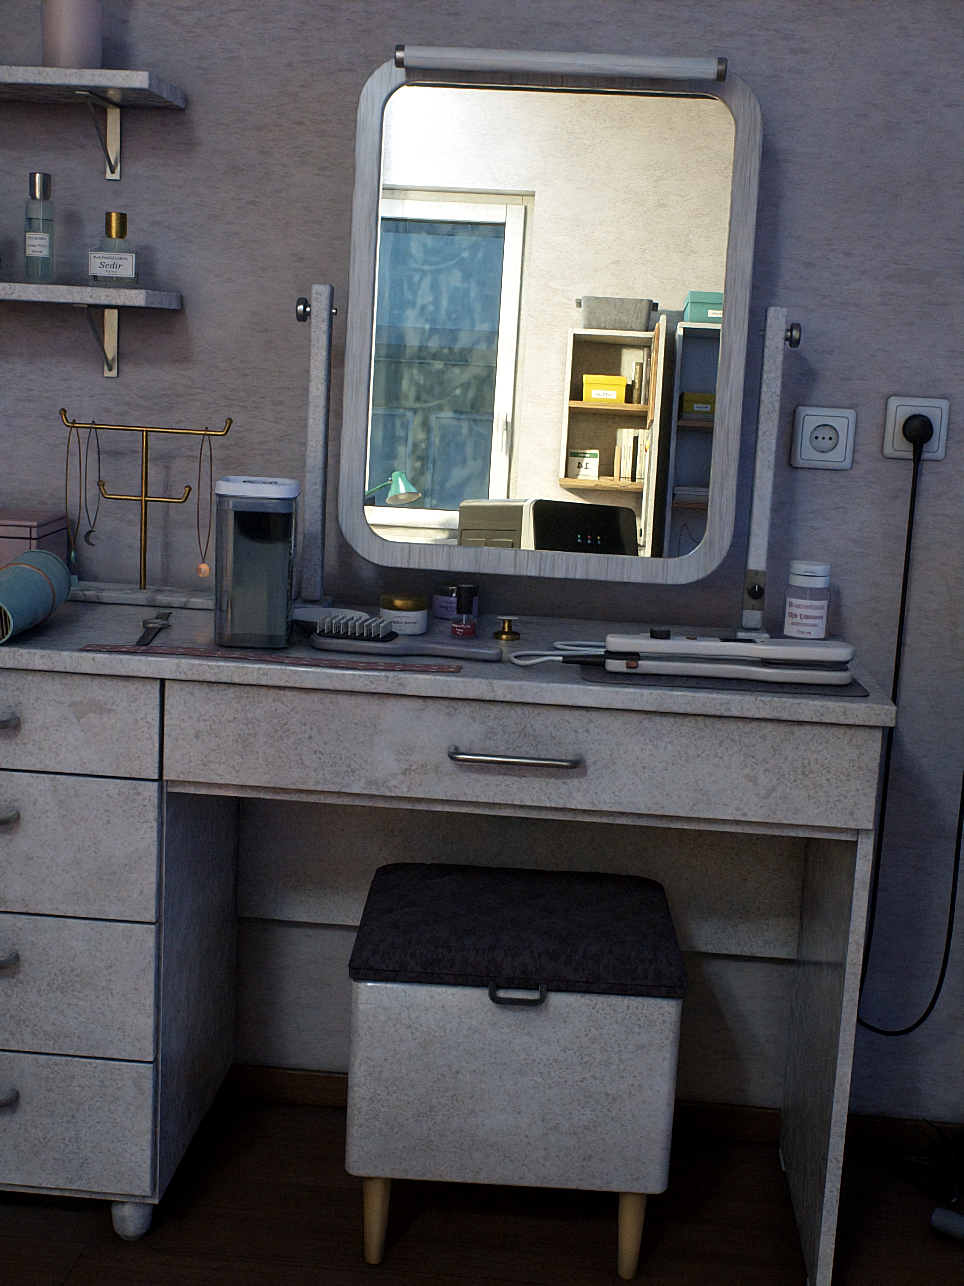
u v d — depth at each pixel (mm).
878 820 2399
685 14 2231
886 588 2341
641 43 2242
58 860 2002
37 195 2210
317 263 2325
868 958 2413
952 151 2235
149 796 1980
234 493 1968
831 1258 2033
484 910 2121
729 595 2360
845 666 1965
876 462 2313
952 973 2430
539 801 1944
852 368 2294
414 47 2089
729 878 2391
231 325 2349
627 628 2302
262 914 2454
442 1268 2108
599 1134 2041
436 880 2213
